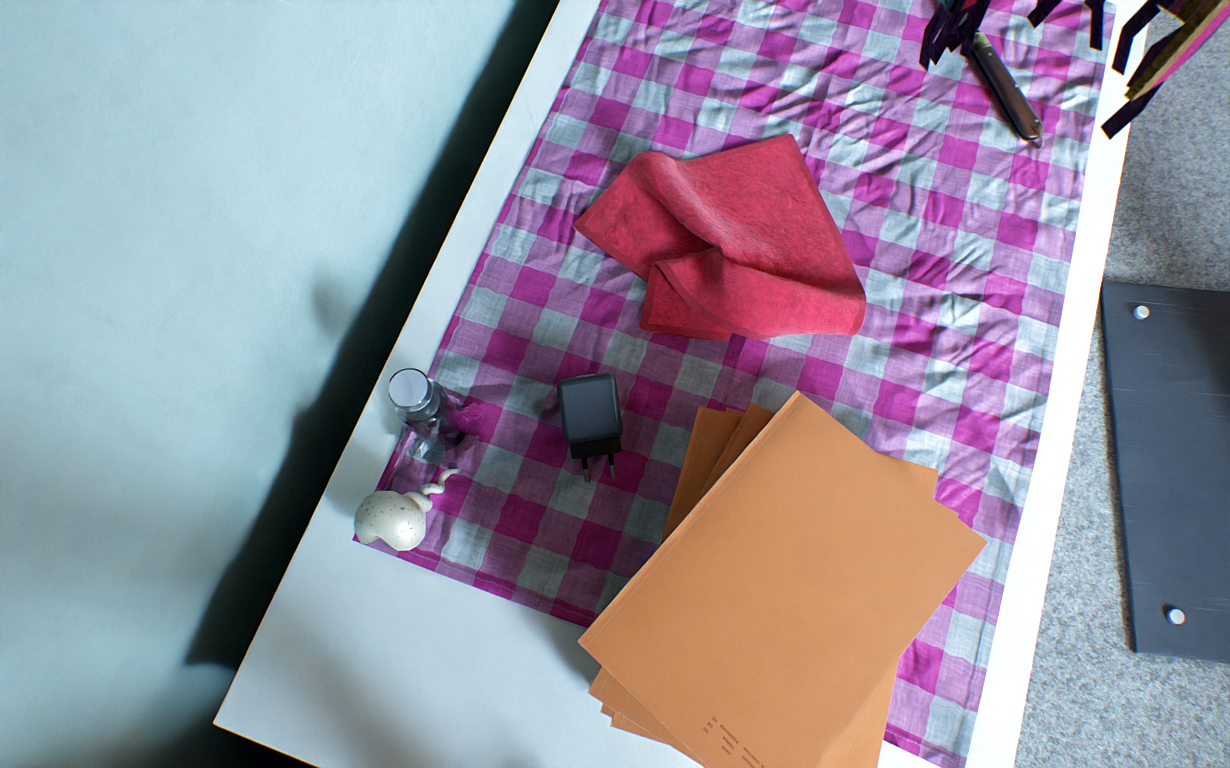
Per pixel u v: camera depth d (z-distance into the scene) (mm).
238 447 573
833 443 533
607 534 590
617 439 596
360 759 544
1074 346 634
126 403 452
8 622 420
